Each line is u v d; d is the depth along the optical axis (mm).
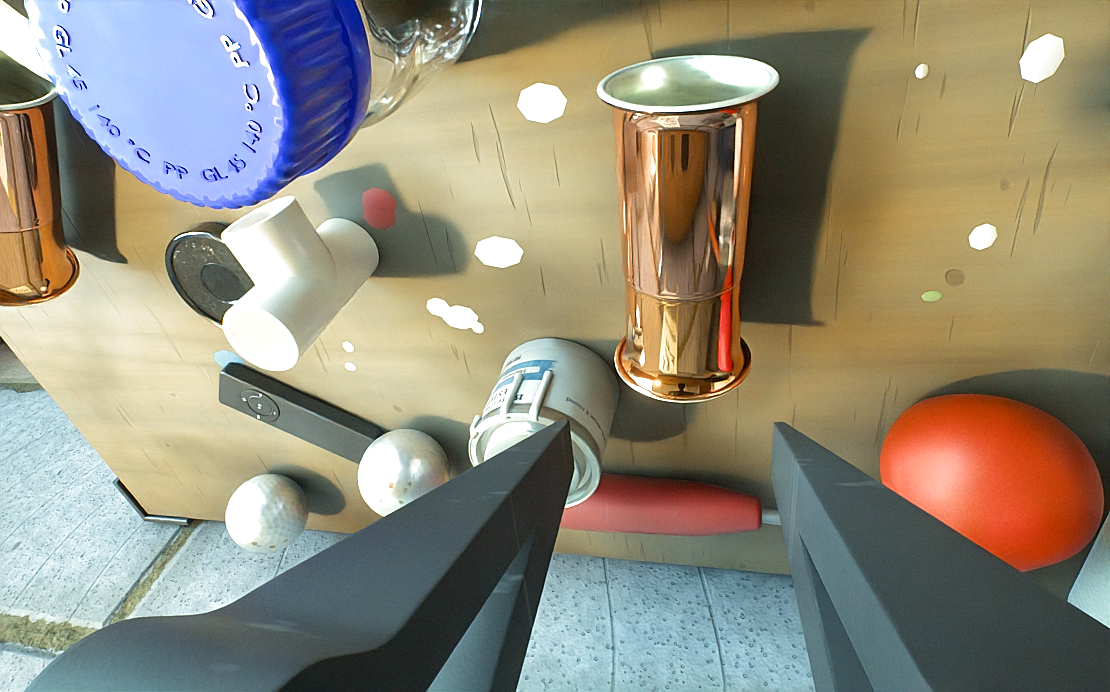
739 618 323
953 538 67
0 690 366
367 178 242
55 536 460
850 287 224
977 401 218
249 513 345
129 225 284
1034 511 197
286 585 67
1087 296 207
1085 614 55
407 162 234
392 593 65
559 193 227
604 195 224
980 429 209
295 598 65
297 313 216
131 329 328
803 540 86
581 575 359
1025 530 199
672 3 184
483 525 77
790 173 205
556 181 225
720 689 298
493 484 87
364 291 276
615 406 272
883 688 59
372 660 56
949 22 171
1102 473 246
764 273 228
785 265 224
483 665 83
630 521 288
